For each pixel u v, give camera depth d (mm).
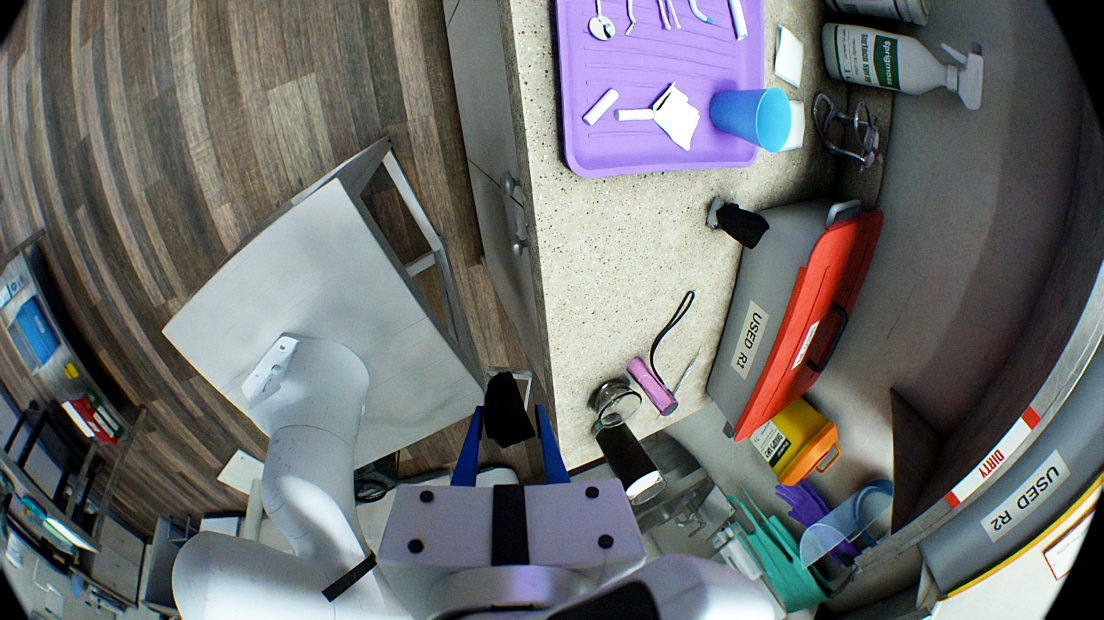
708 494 1138
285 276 346
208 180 743
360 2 670
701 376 560
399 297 420
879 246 395
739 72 274
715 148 316
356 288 391
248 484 1448
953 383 259
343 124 867
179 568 95
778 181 381
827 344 476
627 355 446
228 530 1388
